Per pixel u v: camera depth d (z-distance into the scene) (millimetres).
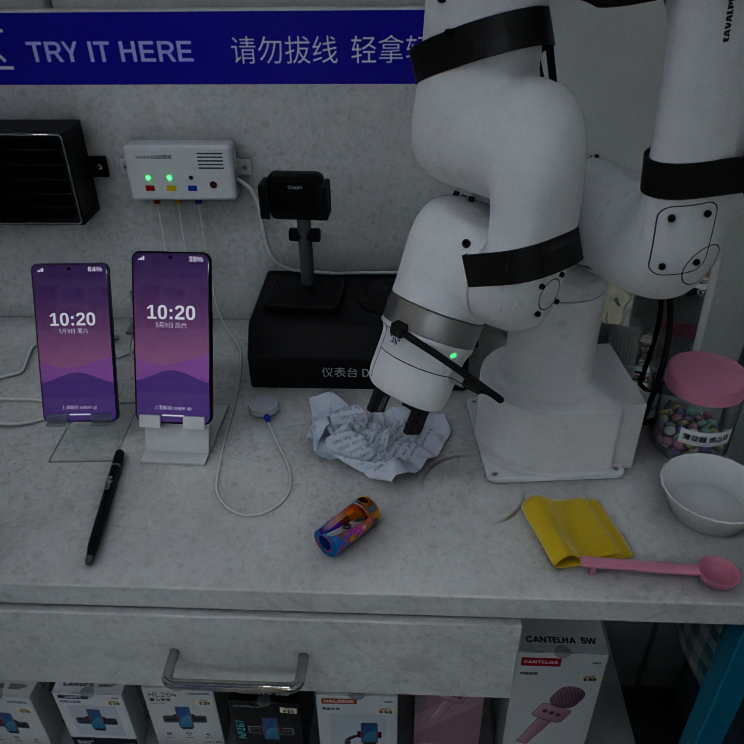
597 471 675
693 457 662
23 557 607
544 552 604
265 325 789
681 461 660
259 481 681
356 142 801
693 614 567
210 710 884
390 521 636
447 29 447
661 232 473
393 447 713
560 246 488
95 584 583
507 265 483
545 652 754
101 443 730
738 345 946
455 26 447
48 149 773
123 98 786
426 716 865
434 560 599
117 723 896
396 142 799
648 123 795
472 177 481
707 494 653
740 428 1020
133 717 901
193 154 789
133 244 883
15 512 651
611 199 517
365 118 786
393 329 544
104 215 863
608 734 937
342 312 804
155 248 884
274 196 751
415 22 731
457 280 521
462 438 730
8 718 890
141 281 682
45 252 894
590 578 581
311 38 744
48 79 779
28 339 901
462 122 467
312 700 956
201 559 603
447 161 488
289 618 587
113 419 705
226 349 876
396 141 799
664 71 430
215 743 925
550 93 448
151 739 939
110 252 890
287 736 883
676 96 426
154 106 790
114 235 877
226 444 727
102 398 702
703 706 668
